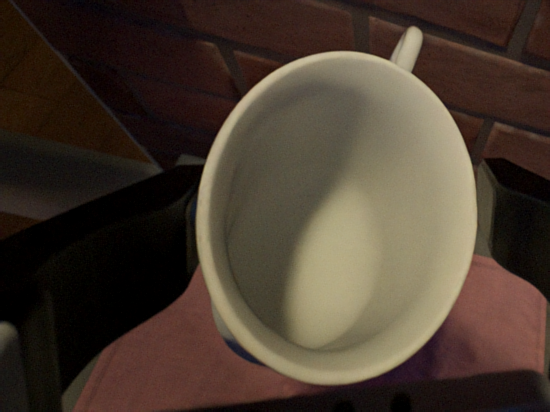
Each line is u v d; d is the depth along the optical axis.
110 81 0.414
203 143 0.496
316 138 0.171
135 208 0.094
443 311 0.127
